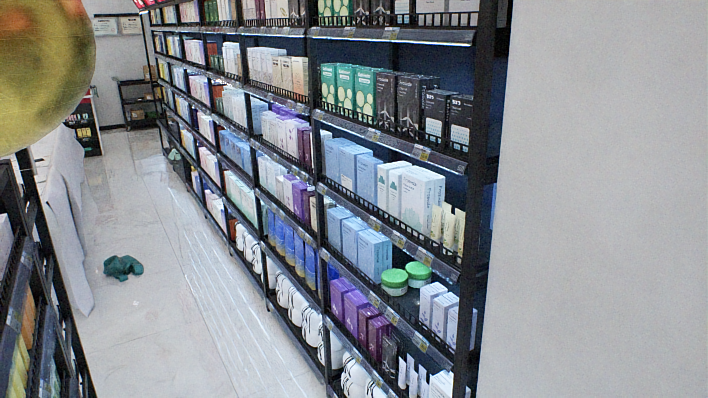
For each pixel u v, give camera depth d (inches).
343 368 93.95
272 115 98.45
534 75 36.58
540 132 37.16
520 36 37.01
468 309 47.73
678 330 30.39
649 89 29.12
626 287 33.14
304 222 85.13
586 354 37.32
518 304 43.03
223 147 133.27
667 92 28.21
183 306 123.74
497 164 43.98
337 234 74.97
